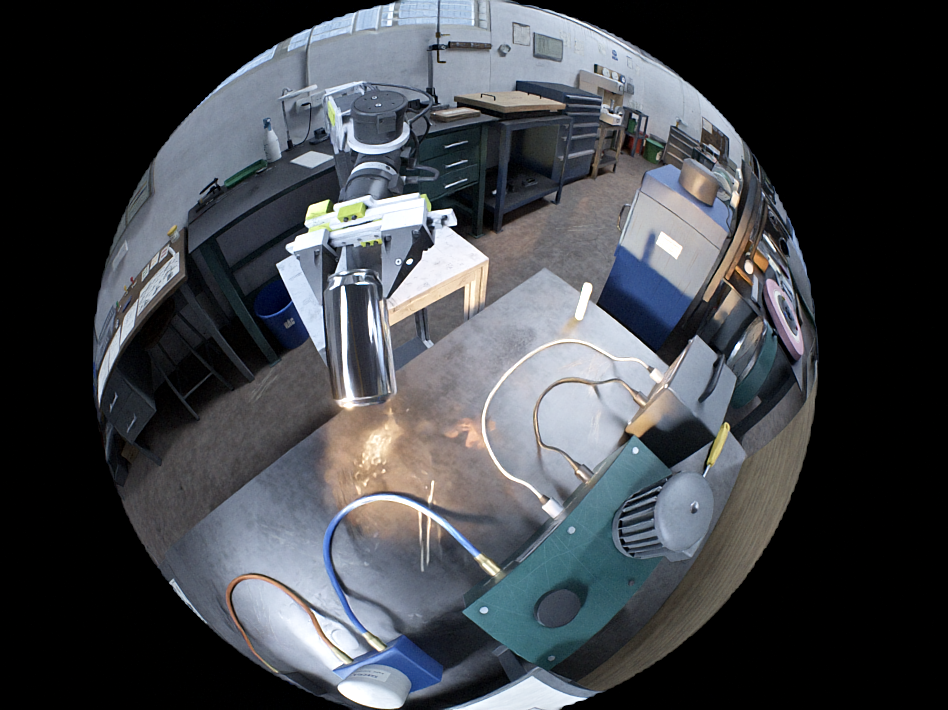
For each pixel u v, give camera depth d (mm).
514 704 143
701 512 216
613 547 313
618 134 3277
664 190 766
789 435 288
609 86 1894
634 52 1729
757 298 698
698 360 422
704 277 824
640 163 3280
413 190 1545
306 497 470
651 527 241
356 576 404
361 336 291
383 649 293
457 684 288
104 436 709
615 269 1141
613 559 304
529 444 525
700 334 983
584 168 2562
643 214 894
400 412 556
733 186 1051
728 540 319
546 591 290
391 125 267
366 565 416
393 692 172
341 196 343
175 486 1140
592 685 206
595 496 350
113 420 711
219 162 1021
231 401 1446
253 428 1374
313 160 1106
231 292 1132
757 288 722
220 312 1579
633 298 1148
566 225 2216
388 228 297
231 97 707
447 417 552
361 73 1171
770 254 960
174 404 1411
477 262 769
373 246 708
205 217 956
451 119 1326
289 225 1656
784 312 603
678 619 243
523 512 465
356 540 437
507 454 517
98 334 672
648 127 3363
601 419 546
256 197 969
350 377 288
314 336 653
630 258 1053
